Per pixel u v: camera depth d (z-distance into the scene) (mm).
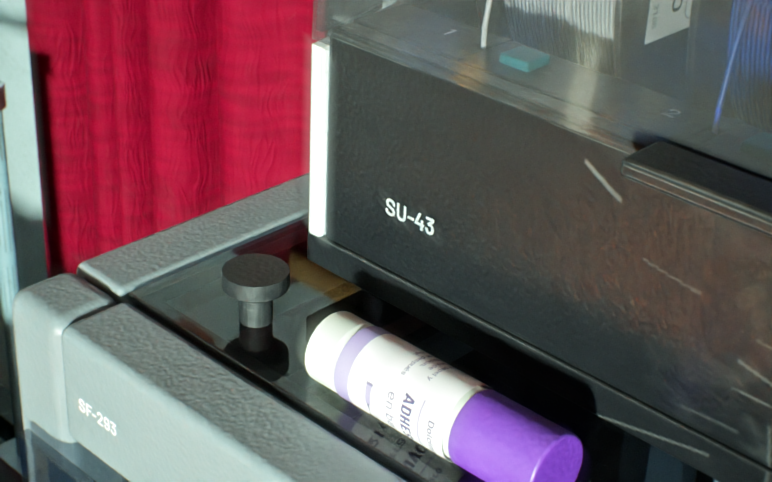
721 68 454
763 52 442
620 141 396
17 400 1668
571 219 417
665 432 418
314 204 502
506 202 434
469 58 447
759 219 347
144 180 1610
